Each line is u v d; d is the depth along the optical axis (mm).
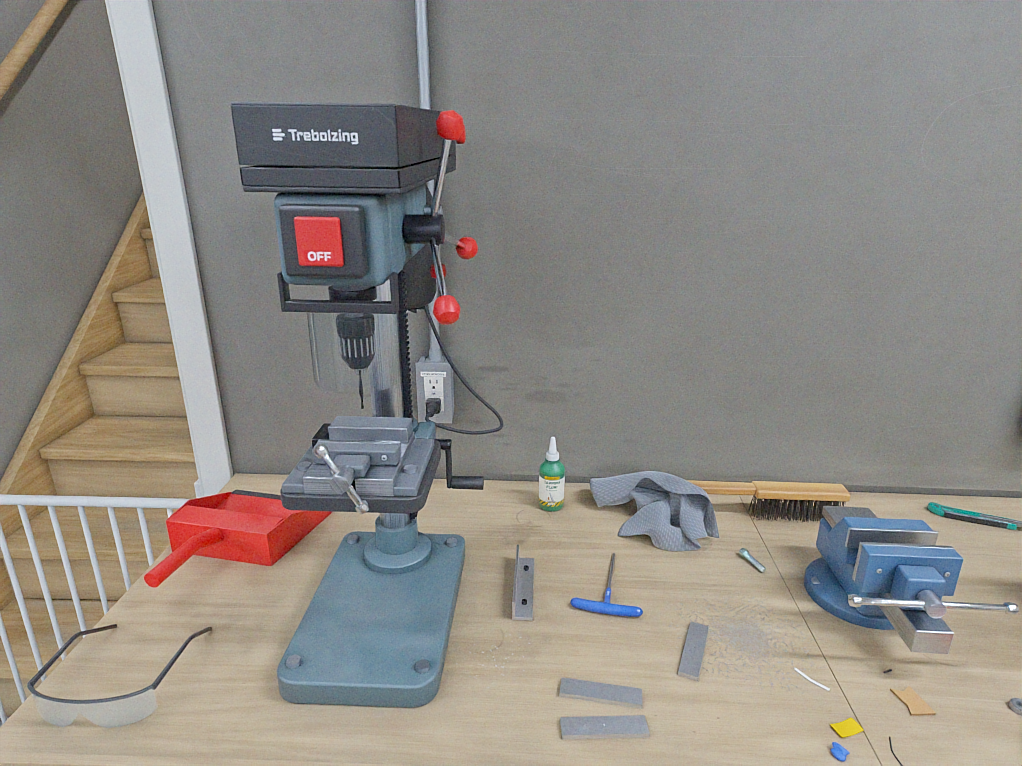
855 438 1258
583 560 1079
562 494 1212
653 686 838
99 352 2415
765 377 1224
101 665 872
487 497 1261
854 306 1170
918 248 1130
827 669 869
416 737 768
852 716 801
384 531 989
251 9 1054
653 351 1218
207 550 1080
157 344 2531
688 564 1071
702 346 1209
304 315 1228
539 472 1206
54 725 787
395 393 922
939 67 1035
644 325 1201
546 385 1252
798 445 1269
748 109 1067
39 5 2179
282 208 641
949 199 1101
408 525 1004
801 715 801
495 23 1042
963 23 1013
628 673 858
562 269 1173
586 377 1242
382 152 634
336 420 858
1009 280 1142
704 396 1244
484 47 1055
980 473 1270
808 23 1022
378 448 783
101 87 2469
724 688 837
